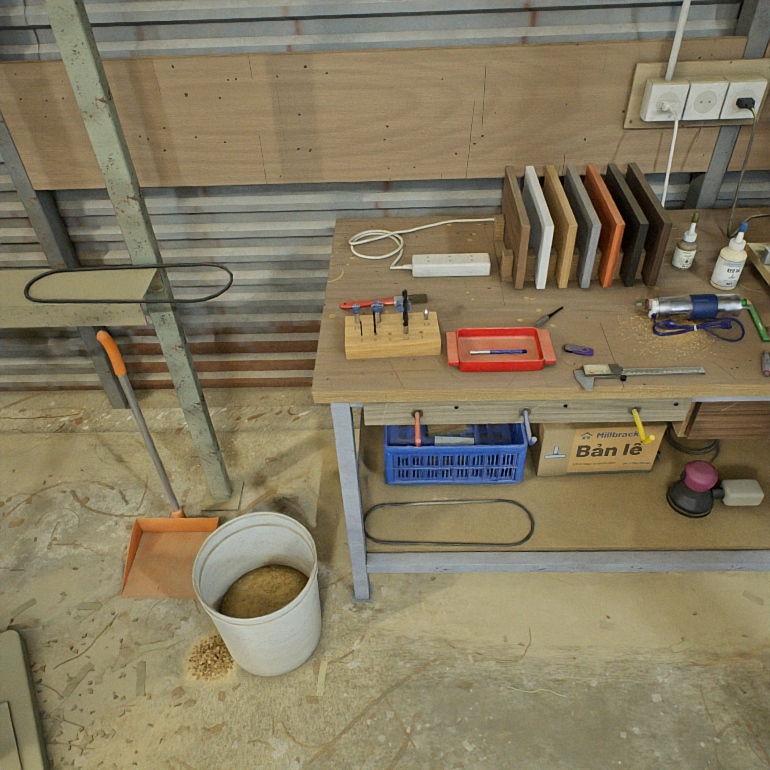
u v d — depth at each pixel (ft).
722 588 6.189
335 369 4.439
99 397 7.885
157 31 5.309
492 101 5.309
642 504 6.139
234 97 5.319
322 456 7.585
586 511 6.104
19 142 5.598
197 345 7.393
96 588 6.431
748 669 5.631
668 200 6.144
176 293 7.018
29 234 6.498
